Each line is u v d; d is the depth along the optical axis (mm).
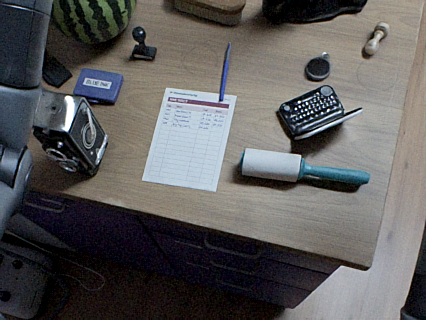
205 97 733
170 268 1322
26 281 1464
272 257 839
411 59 705
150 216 717
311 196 676
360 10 727
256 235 674
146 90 750
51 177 737
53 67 776
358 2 716
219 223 685
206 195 697
